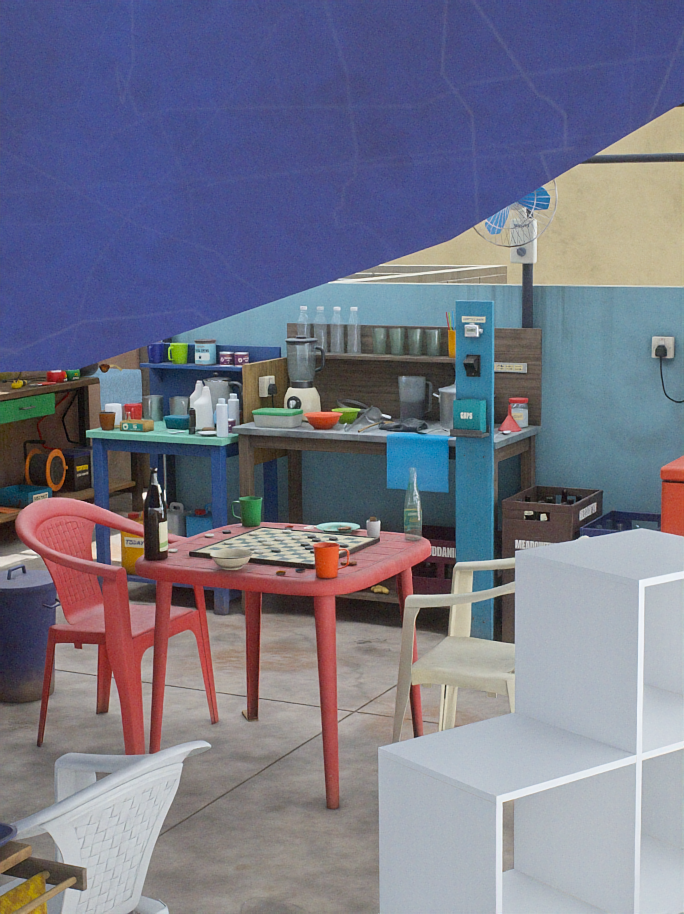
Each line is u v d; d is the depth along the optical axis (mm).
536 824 3509
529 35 148
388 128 156
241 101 159
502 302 7226
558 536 6610
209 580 4988
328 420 7069
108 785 2931
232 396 7403
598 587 3288
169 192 167
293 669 6479
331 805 4976
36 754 5507
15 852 2759
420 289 7392
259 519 5696
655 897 3426
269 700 6077
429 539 6969
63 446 9902
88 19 159
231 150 162
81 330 180
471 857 3106
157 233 170
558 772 3154
